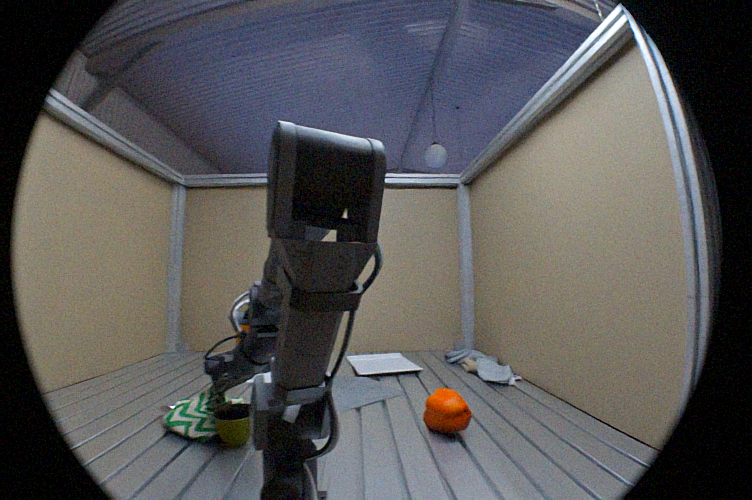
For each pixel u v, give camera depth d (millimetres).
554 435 504
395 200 1304
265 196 1285
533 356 800
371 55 3343
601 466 391
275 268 347
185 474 397
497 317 1024
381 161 237
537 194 786
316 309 234
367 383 810
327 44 3020
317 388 294
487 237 1105
